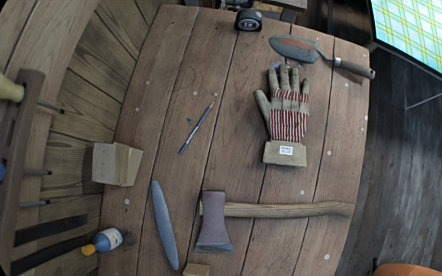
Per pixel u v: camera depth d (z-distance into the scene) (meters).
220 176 0.576
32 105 0.214
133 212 0.561
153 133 0.587
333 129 0.593
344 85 0.609
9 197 0.190
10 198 0.192
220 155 0.582
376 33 0.690
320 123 0.595
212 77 0.607
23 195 0.248
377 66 1.555
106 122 0.539
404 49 0.687
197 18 0.631
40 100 0.245
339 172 0.579
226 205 0.543
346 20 1.603
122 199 0.564
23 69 0.208
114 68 0.515
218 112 0.608
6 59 0.188
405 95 1.531
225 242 0.534
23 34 0.201
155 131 0.588
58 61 0.286
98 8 0.365
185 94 0.601
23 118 0.201
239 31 0.626
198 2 0.802
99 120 0.504
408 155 1.470
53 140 0.342
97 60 0.433
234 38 0.623
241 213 0.540
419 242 1.376
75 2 0.271
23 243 0.225
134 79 0.605
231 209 0.540
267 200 0.569
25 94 0.204
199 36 0.623
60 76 0.303
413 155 1.471
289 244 0.555
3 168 0.187
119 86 0.564
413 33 0.701
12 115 0.200
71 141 0.404
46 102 0.283
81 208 0.466
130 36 0.542
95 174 0.430
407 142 1.483
